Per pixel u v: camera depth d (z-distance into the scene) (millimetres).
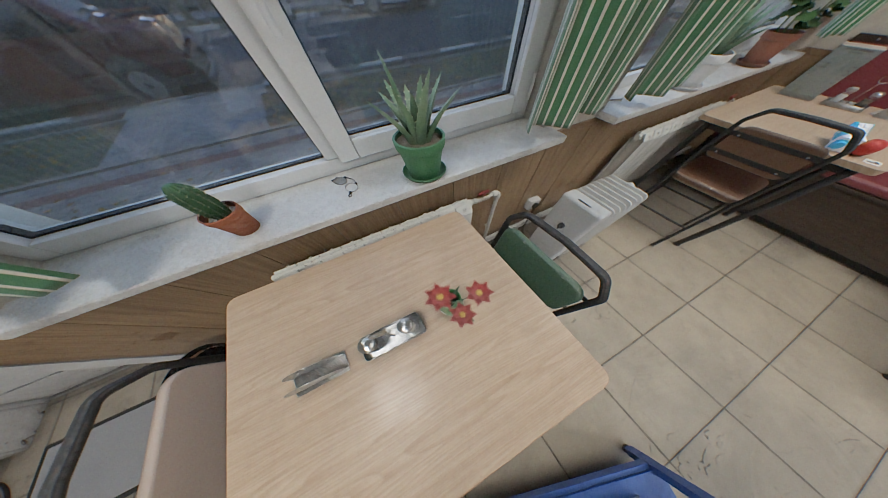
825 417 898
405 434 374
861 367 995
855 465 816
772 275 1274
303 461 359
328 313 505
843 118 933
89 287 427
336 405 402
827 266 1295
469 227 645
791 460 829
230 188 522
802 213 1313
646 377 1001
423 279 549
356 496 334
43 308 404
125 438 932
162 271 443
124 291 424
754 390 959
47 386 963
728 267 1314
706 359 1035
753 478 805
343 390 415
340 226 668
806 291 1211
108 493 836
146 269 448
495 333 466
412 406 397
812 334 1082
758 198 1374
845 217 1199
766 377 985
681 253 1383
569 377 415
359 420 388
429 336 468
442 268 566
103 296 415
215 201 419
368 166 636
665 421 908
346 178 606
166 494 331
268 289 547
